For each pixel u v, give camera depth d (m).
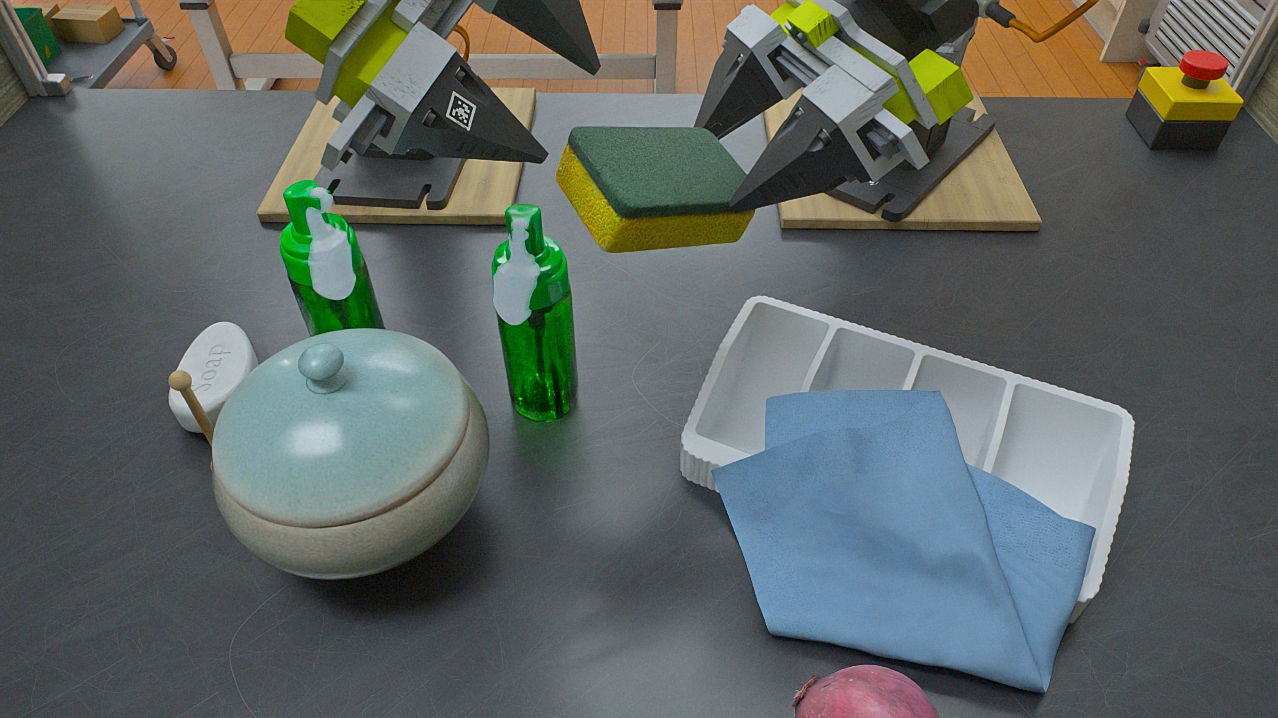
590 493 0.573
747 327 0.614
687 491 0.574
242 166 0.845
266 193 0.813
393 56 0.370
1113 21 2.739
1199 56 0.830
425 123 0.377
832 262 0.739
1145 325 0.683
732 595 0.521
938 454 0.518
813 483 0.525
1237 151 0.857
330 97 0.389
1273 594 0.520
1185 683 0.482
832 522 0.520
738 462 0.548
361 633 0.505
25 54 0.907
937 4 0.411
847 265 0.736
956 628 0.477
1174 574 0.530
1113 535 0.549
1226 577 0.528
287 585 0.527
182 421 0.589
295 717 0.471
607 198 0.417
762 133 0.883
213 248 0.756
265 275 0.730
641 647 0.498
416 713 0.472
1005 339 0.673
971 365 0.570
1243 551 0.541
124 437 0.608
